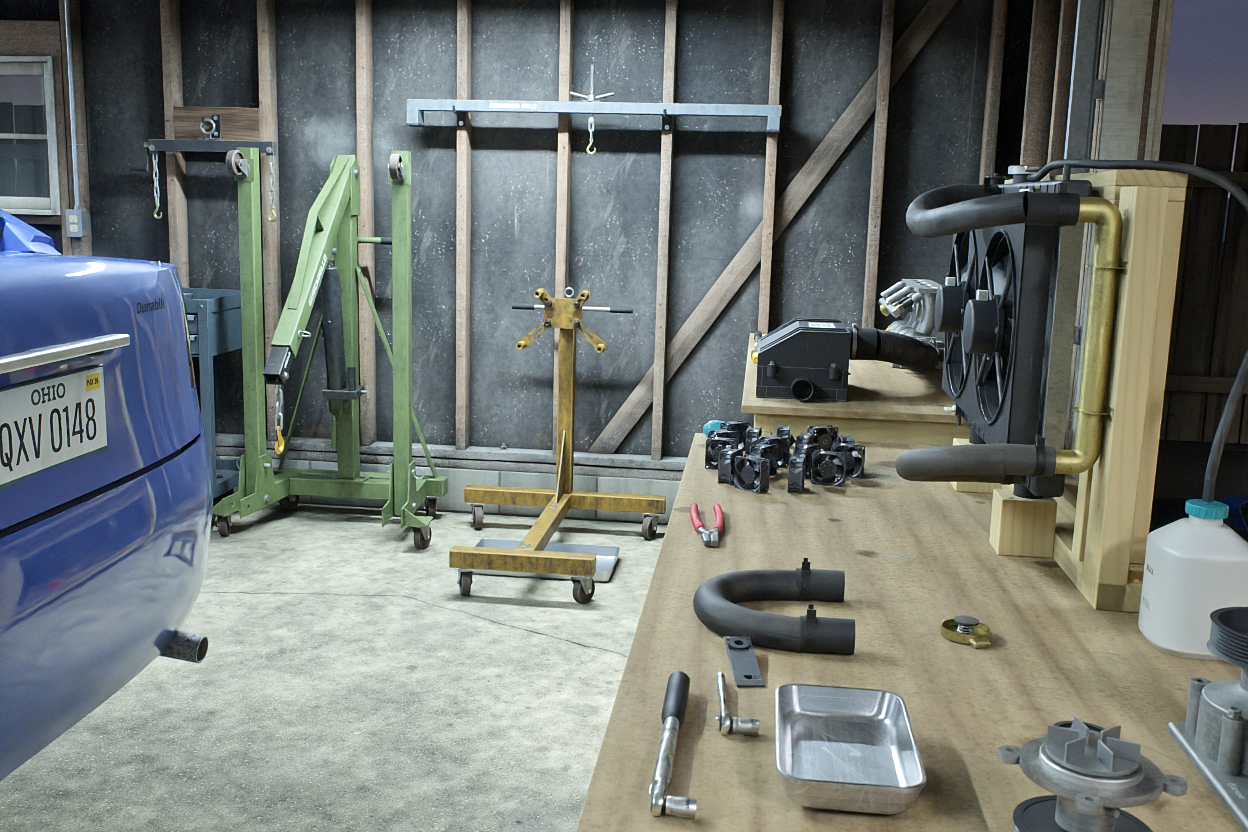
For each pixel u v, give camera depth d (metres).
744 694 1.259
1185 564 1.376
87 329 1.915
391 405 5.037
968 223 1.559
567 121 4.658
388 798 2.625
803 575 1.544
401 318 4.389
